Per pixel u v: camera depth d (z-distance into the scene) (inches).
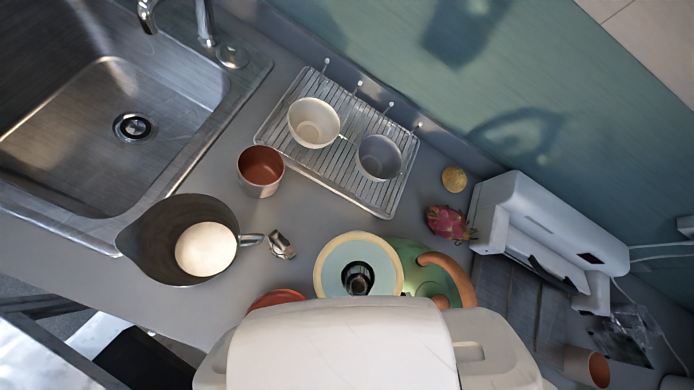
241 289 17.73
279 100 22.60
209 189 18.69
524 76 18.55
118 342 33.70
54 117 22.07
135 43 22.71
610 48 15.37
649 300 34.22
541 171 25.35
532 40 16.54
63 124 22.17
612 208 25.84
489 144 25.02
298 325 2.82
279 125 21.80
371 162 22.52
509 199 22.36
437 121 24.96
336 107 24.36
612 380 27.94
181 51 21.44
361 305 3.01
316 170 21.92
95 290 15.07
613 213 26.35
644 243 28.30
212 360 5.96
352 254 8.63
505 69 18.65
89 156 22.22
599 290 25.15
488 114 22.29
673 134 17.99
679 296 34.24
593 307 24.83
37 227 14.90
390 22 18.98
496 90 20.22
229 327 16.91
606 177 23.05
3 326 17.76
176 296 16.35
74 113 22.66
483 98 21.21
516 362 5.28
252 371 2.71
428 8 17.28
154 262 13.34
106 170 22.39
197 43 21.21
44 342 18.52
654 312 33.91
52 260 14.75
